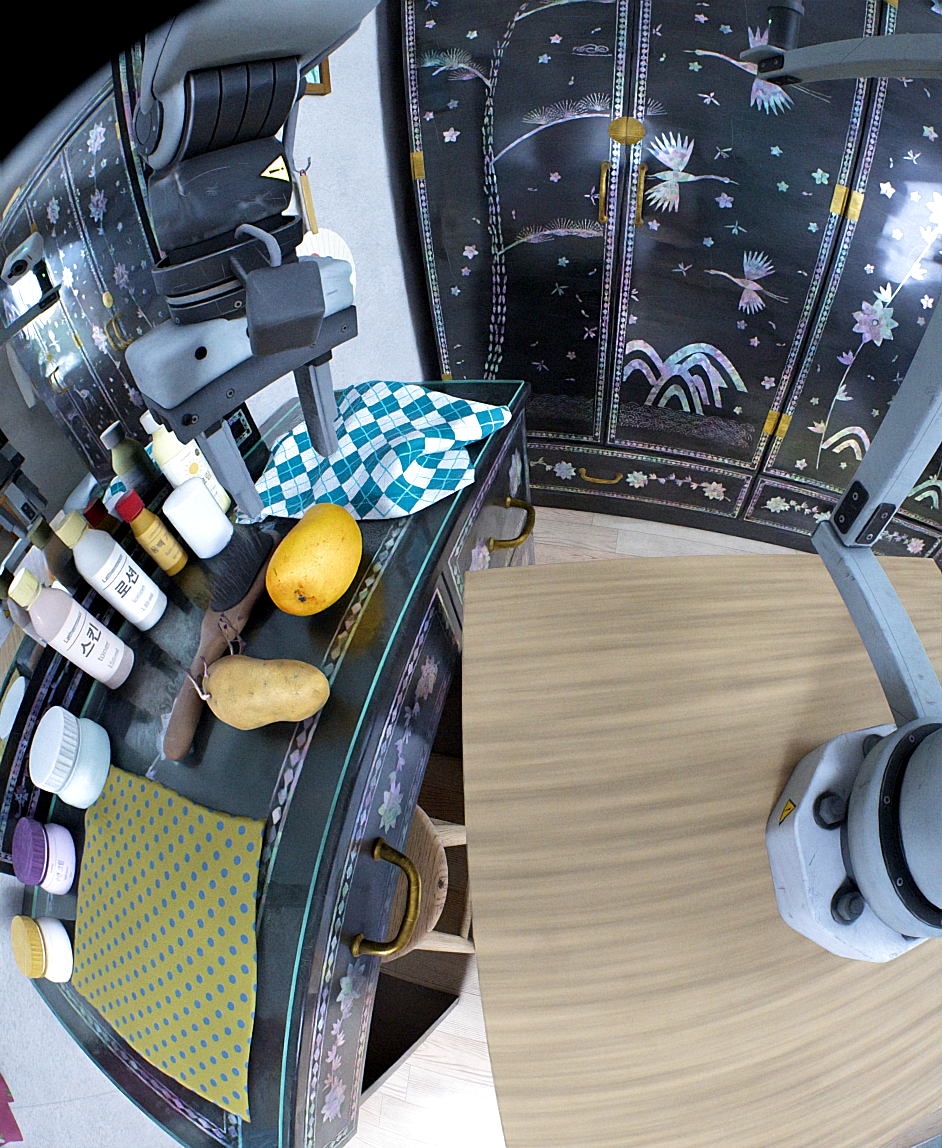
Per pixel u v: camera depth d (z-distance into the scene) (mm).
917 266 430
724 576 379
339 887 240
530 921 239
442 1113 543
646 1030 202
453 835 591
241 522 360
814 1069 175
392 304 707
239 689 217
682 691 321
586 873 256
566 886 251
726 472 1088
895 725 259
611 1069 188
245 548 307
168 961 159
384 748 303
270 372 137
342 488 373
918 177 248
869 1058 171
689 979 219
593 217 551
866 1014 191
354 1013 244
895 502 238
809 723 308
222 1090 117
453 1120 536
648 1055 193
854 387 754
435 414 399
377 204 482
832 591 377
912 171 243
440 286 713
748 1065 183
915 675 231
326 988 209
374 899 294
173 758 225
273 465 383
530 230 588
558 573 375
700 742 301
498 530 531
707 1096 173
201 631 276
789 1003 205
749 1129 154
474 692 317
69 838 177
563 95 296
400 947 261
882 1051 172
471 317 788
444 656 413
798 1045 187
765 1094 169
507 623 348
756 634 348
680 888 250
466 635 342
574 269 665
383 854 294
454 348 866
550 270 672
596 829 270
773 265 565
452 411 399
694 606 361
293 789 240
